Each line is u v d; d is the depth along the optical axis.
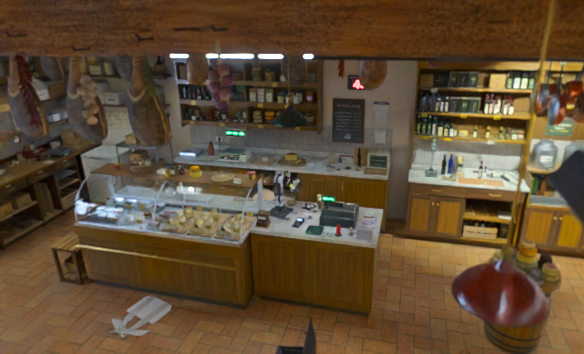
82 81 2.229
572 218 5.102
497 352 3.906
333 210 4.257
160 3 2.065
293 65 4.235
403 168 6.091
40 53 2.362
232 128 6.610
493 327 3.906
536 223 5.241
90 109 2.296
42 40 2.327
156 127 2.674
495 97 5.413
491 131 5.573
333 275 4.246
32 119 2.431
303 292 4.430
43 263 5.471
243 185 4.389
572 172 0.976
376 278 4.762
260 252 4.394
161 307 4.578
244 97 6.272
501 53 1.741
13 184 5.819
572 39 1.653
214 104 6.279
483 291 1.543
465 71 5.401
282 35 1.980
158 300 4.689
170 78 6.606
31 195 6.245
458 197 5.939
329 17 1.880
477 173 5.621
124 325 4.334
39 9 2.257
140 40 2.042
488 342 4.024
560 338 4.050
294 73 4.265
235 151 6.375
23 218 6.343
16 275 5.234
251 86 6.259
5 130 6.299
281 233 4.208
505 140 5.356
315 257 4.228
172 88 6.659
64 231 6.262
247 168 6.145
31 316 4.517
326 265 4.227
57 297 4.810
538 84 1.330
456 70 5.426
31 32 2.325
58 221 6.567
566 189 0.955
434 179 5.462
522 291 1.513
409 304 4.560
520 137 5.404
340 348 3.995
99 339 4.176
